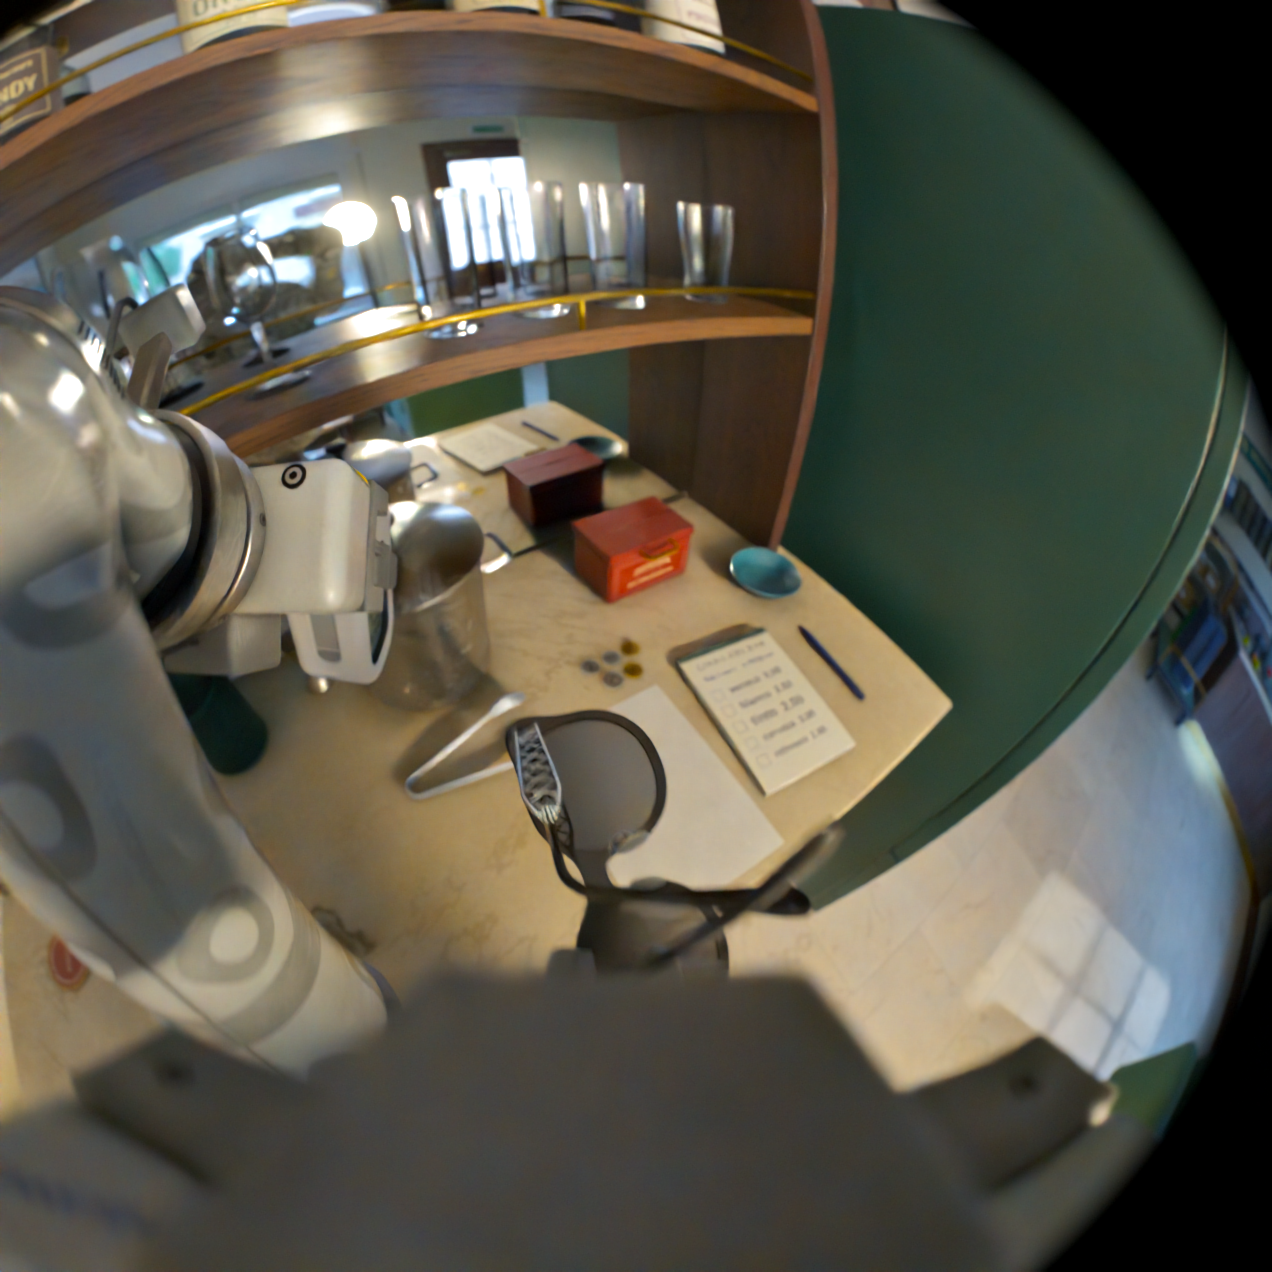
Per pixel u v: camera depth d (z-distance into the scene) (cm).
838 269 40.3
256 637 16.6
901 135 16.9
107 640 7.1
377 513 17.6
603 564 63.5
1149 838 73.7
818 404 57.4
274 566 13.9
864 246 34.4
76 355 5.7
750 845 44.8
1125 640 24.2
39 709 5.8
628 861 46.0
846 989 97.3
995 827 110.8
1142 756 95.7
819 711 51.7
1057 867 92.3
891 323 38.7
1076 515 26.9
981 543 42.3
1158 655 103.9
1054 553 31.9
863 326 42.8
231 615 15.1
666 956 7.8
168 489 9.1
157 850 7.9
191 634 13.7
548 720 20.0
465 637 53.3
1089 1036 46.1
